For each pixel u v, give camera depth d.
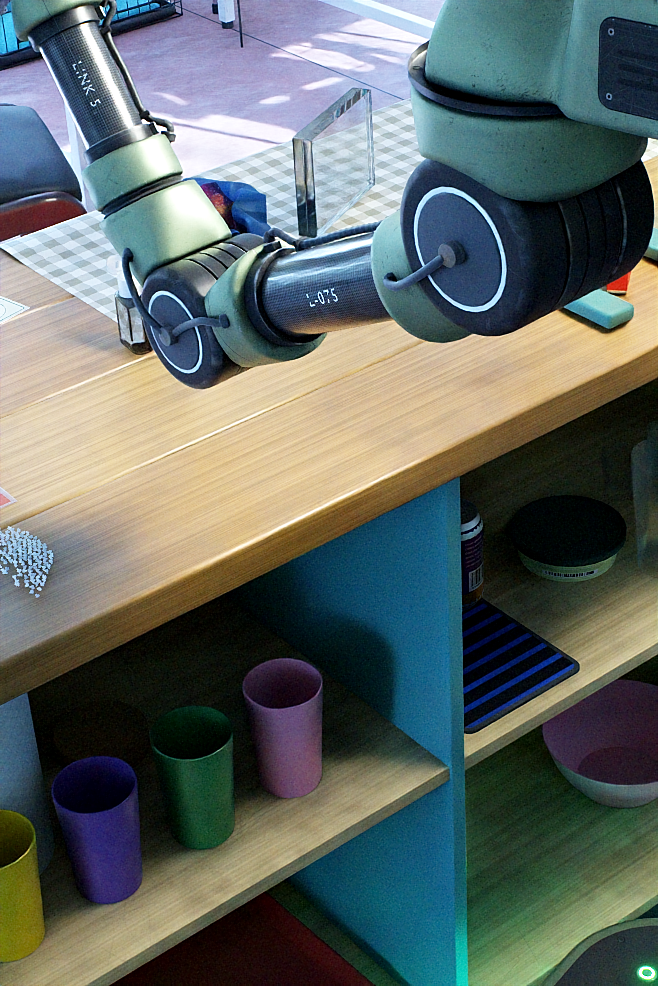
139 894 1.781
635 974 2.002
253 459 1.668
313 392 1.761
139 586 1.516
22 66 5.118
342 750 1.938
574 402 1.757
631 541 2.221
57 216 3.277
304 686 1.879
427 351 1.815
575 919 2.272
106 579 1.527
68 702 2.026
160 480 1.647
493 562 2.200
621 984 1.992
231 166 2.199
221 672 2.055
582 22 0.992
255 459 1.668
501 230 1.090
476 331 1.147
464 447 1.683
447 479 1.687
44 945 1.733
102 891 1.760
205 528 1.581
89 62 1.460
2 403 1.774
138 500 1.622
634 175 1.129
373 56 5.044
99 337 1.873
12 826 1.713
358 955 2.242
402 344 1.829
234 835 1.841
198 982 2.214
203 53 5.130
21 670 1.457
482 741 1.938
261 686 1.876
